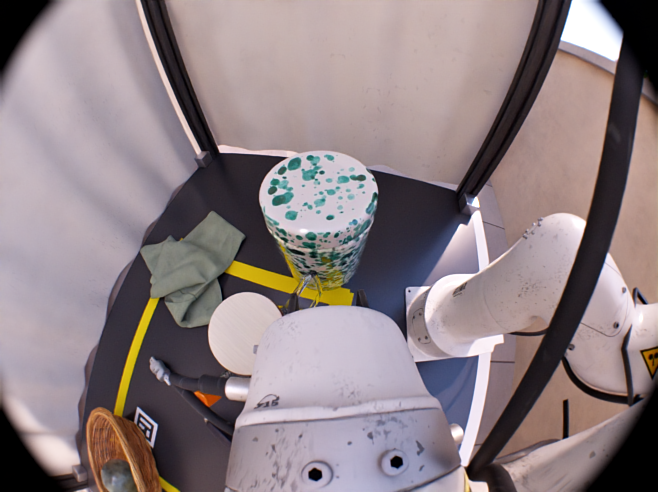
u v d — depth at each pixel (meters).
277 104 0.423
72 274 0.221
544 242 0.088
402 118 0.373
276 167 0.235
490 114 0.280
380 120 0.388
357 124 0.415
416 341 0.269
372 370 0.058
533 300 0.095
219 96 0.423
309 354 0.065
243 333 0.116
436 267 0.352
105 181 0.275
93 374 0.214
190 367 0.265
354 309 0.087
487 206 1.324
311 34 0.257
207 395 0.102
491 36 0.154
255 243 0.392
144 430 0.180
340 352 0.064
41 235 0.141
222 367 0.271
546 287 0.084
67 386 0.139
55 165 0.142
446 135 0.352
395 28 0.216
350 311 0.085
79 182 0.208
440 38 0.200
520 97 0.186
